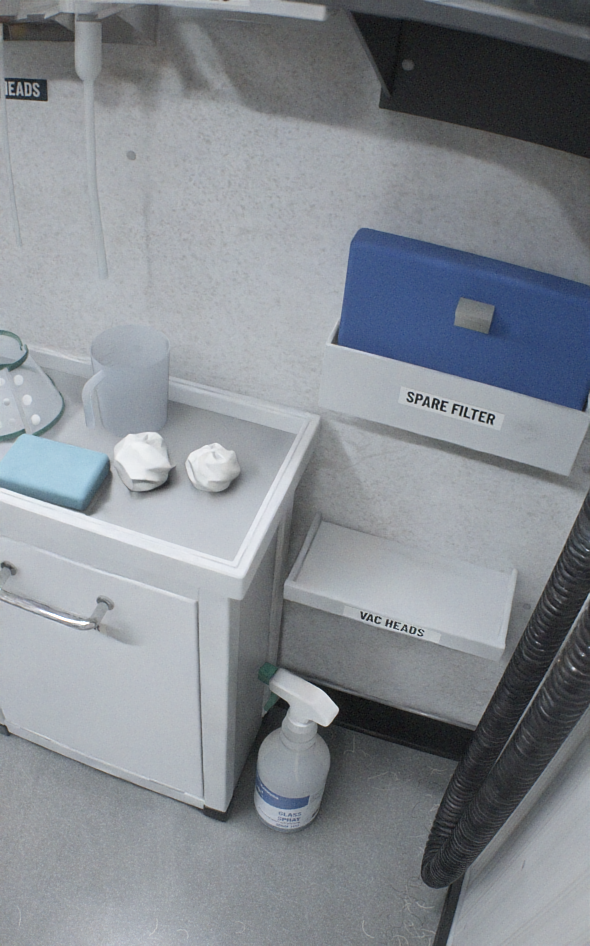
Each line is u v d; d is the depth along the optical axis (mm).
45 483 688
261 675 882
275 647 1044
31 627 864
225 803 1009
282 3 424
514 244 626
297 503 900
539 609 701
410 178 617
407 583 848
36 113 672
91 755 1052
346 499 872
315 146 623
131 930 928
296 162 638
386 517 871
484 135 574
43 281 803
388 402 707
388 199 635
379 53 491
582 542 622
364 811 1077
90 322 821
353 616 820
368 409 719
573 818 576
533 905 588
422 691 1061
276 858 1020
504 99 545
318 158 630
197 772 974
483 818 687
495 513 819
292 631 1060
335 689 1110
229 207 685
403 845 1044
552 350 633
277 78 592
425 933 953
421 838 1052
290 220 676
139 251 744
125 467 703
